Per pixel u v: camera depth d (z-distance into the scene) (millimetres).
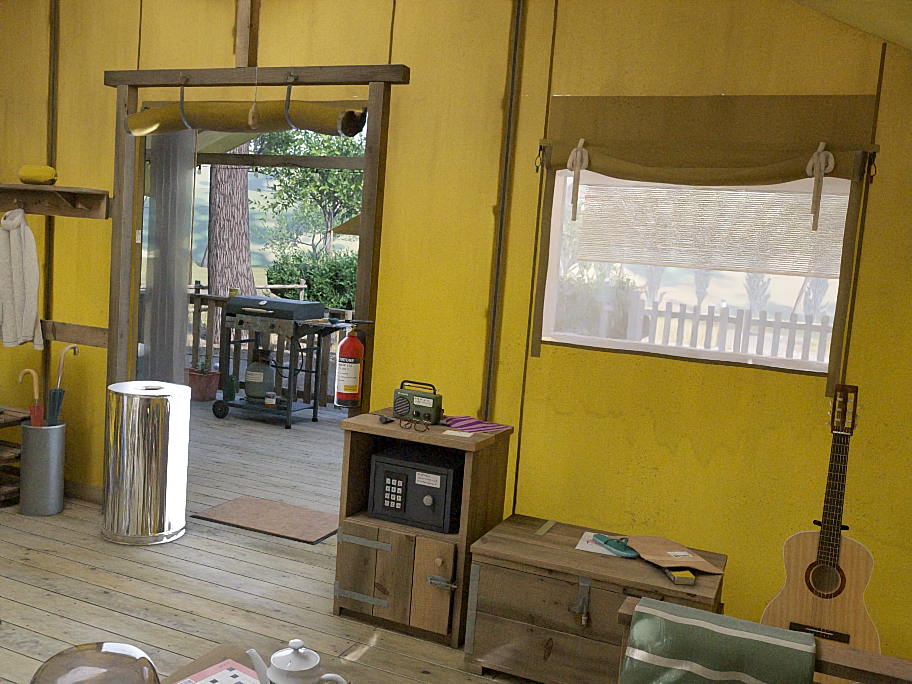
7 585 3387
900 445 2932
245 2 3781
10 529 4009
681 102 3157
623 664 1987
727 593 3190
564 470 3423
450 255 3570
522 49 3385
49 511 4242
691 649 1923
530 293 3432
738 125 3078
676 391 3224
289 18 3829
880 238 2916
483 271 3514
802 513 3069
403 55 3602
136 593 3405
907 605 2953
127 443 3874
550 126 3357
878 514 2972
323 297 15573
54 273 4492
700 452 3201
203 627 3152
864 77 2906
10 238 4277
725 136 3099
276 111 3697
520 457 3497
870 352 2952
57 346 4515
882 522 2969
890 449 2945
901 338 2914
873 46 2888
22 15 4464
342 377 3553
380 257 3703
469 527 3112
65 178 4417
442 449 3540
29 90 4477
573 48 3302
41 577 3488
